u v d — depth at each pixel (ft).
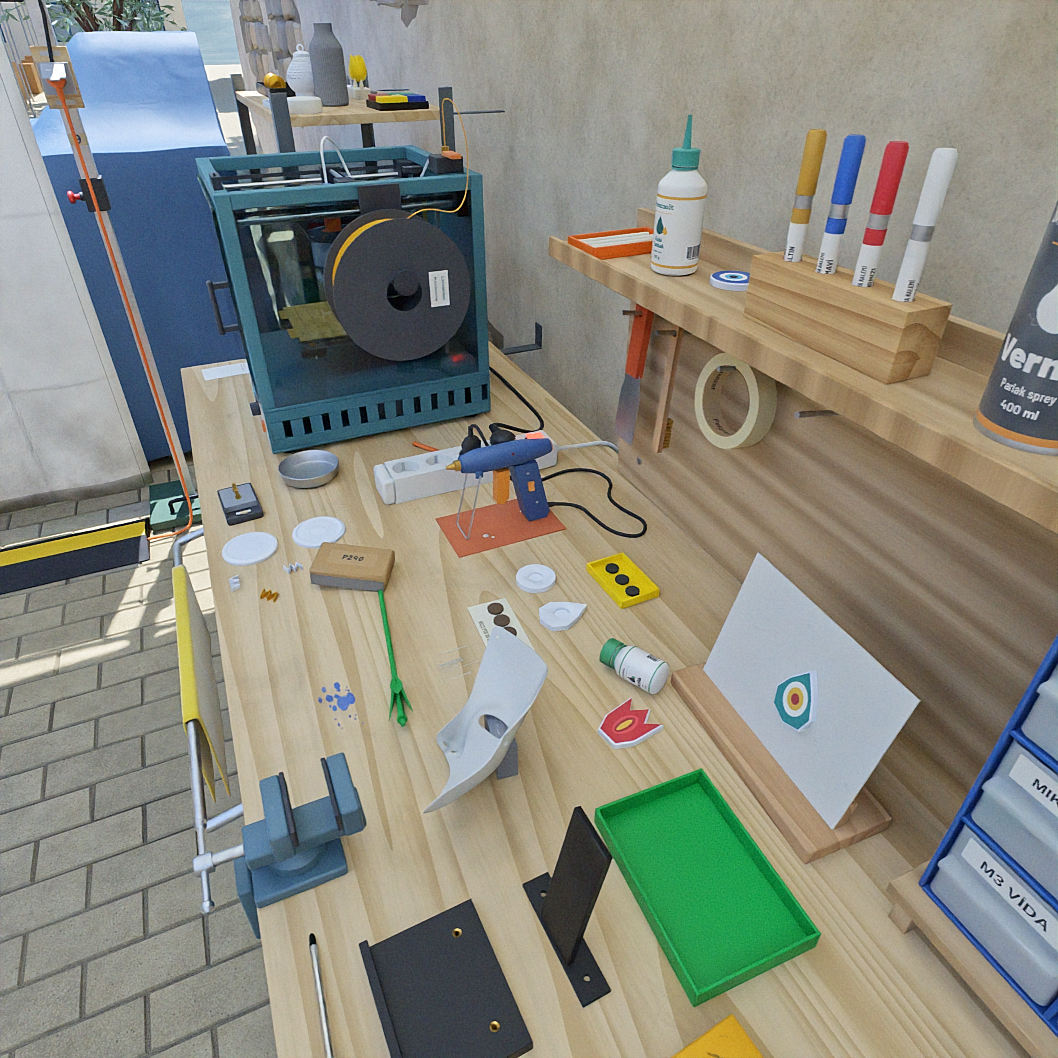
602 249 2.711
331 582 2.947
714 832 2.066
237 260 3.285
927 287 2.479
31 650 6.293
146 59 7.662
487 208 5.917
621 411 3.324
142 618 6.630
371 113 4.721
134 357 8.125
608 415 4.810
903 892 1.783
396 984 1.714
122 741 5.509
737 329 2.029
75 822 4.931
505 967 1.780
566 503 3.449
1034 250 2.137
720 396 2.823
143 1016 3.965
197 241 7.816
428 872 1.981
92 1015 3.983
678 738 2.350
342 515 3.427
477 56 5.372
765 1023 1.679
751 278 2.123
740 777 2.220
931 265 2.445
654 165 3.711
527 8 4.552
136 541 7.398
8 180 6.076
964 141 2.241
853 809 1.993
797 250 2.021
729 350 2.070
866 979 1.756
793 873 1.975
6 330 6.636
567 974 1.755
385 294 3.349
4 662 6.184
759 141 3.003
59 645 6.342
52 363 6.902
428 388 4.012
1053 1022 1.539
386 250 3.249
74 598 6.865
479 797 2.173
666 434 3.082
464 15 5.399
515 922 1.870
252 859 1.859
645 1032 1.665
